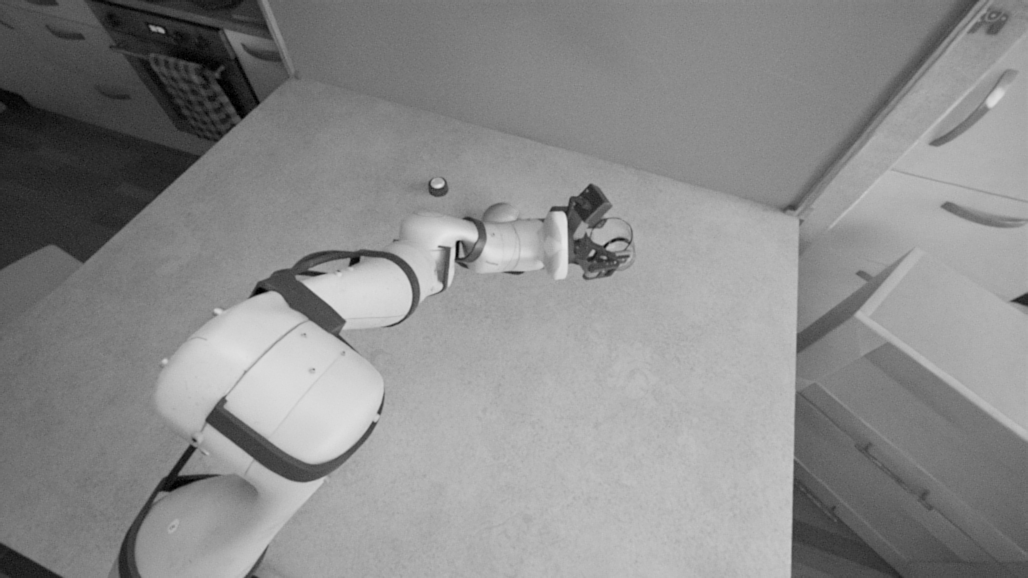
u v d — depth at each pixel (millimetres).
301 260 344
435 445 841
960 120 1022
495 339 962
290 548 746
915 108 991
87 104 2260
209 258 1056
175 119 2058
